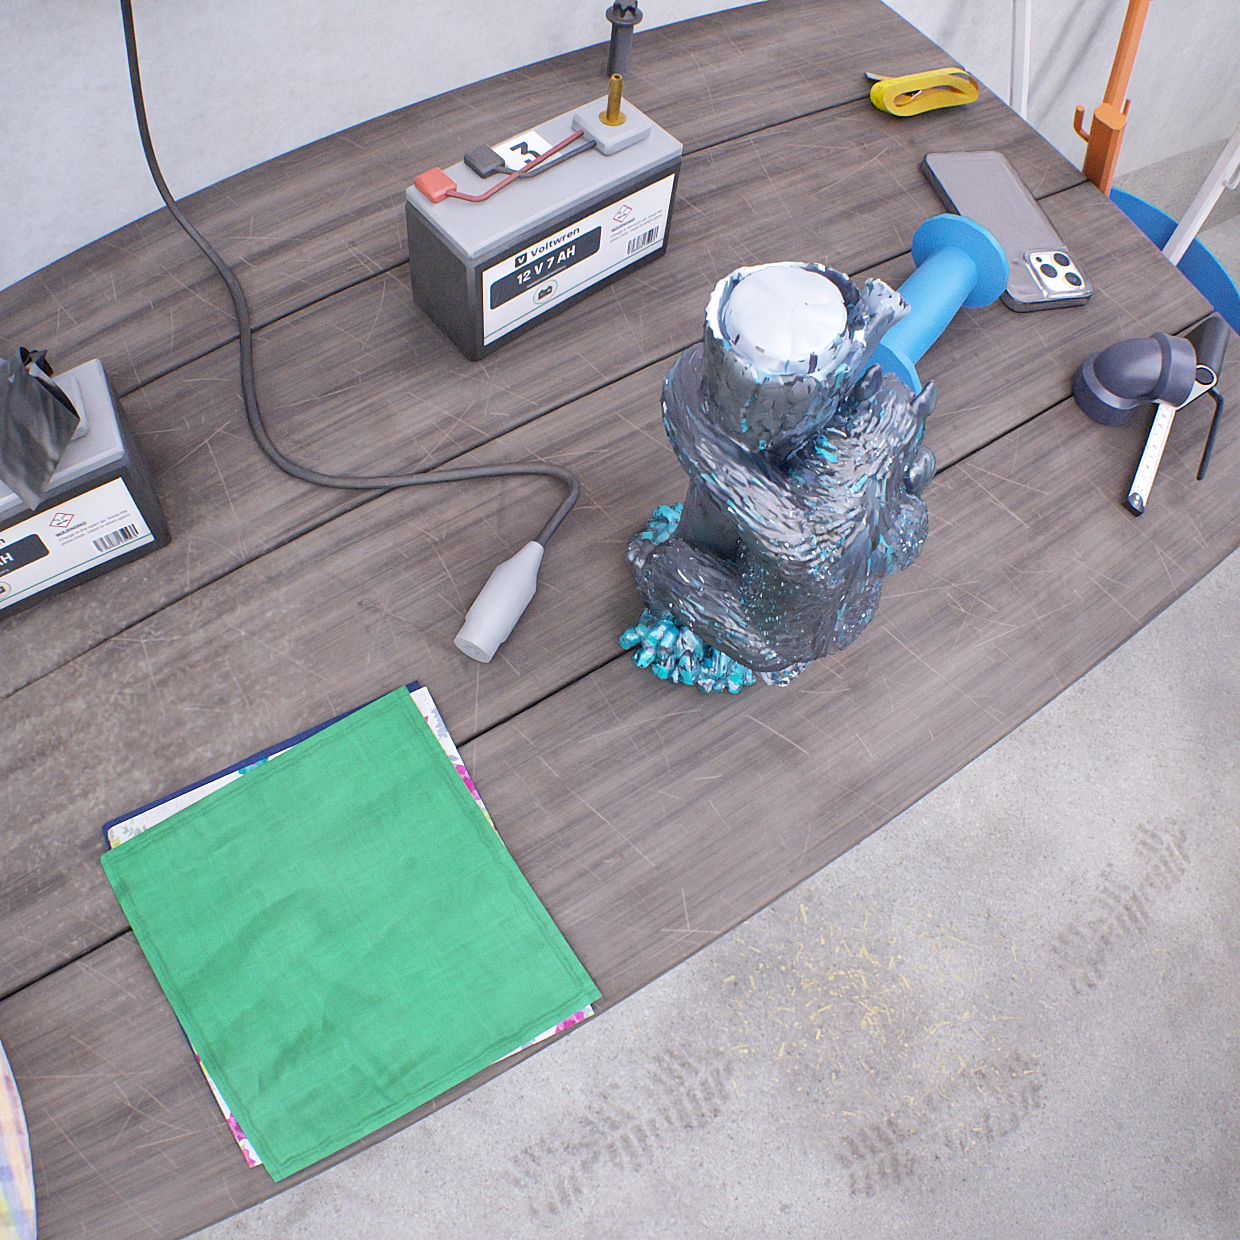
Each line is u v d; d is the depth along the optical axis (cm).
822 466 39.3
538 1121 122.2
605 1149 121.4
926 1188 121.7
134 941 46.8
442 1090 45.4
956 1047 130.2
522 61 75.1
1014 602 59.4
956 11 97.1
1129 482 64.0
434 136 71.0
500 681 54.5
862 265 69.2
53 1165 41.2
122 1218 40.7
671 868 51.3
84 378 48.8
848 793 53.7
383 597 55.8
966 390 65.5
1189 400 65.7
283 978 46.8
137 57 50.3
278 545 56.8
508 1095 123.2
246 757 51.4
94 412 48.0
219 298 63.3
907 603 58.6
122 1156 42.1
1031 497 62.6
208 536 56.3
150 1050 44.7
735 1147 122.8
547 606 56.5
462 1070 45.9
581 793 52.5
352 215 67.1
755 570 43.8
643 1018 129.0
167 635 53.7
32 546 49.2
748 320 35.6
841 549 40.1
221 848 49.0
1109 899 140.4
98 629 53.4
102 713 51.5
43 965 45.6
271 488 57.9
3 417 44.2
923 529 42.0
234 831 49.4
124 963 46.3
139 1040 44.8
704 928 50.2
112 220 64.7
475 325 59.5
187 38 56.4
